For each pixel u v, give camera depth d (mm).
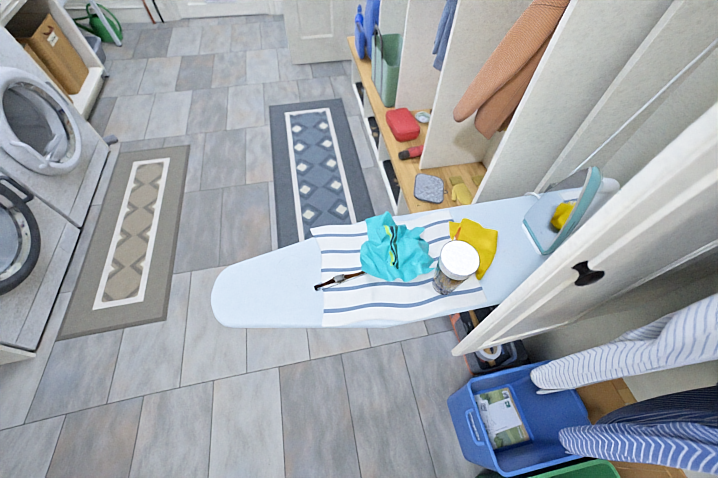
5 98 1839
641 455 431
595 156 940
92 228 1927
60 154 1841
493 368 1405
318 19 2730
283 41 3270
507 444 1351
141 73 2876
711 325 323
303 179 2182
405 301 774
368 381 1488
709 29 660
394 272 784
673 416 495
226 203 2060
